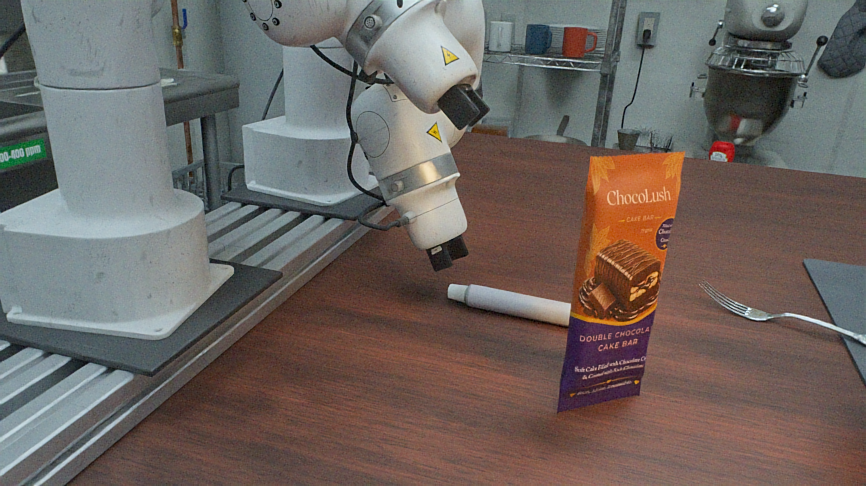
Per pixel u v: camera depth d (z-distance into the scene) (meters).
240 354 0.558
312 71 0.753
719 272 0.766
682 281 0.738
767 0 1.899
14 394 0.428
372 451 0.453
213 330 0.537
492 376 0.544
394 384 0.527
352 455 0.448
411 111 0.601
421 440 0.466
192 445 0.450
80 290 0.480
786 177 1.173
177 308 0.513
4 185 1.236
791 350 0.607
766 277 0.759
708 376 0.560
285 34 0.437
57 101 0.449
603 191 0.434
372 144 0.613
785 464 0.460
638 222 0.448
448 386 0.528
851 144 2.455
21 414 0.408
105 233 0.471
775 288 0.732
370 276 0.712
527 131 2.826
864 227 0.939
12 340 0.481
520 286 0.706
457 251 0.667
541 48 2.271
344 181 0.796
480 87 0.648
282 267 0.631
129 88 0.459
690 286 0.726
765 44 1.988
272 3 0.423
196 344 0.517
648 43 2.507
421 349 0.578
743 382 0.554
